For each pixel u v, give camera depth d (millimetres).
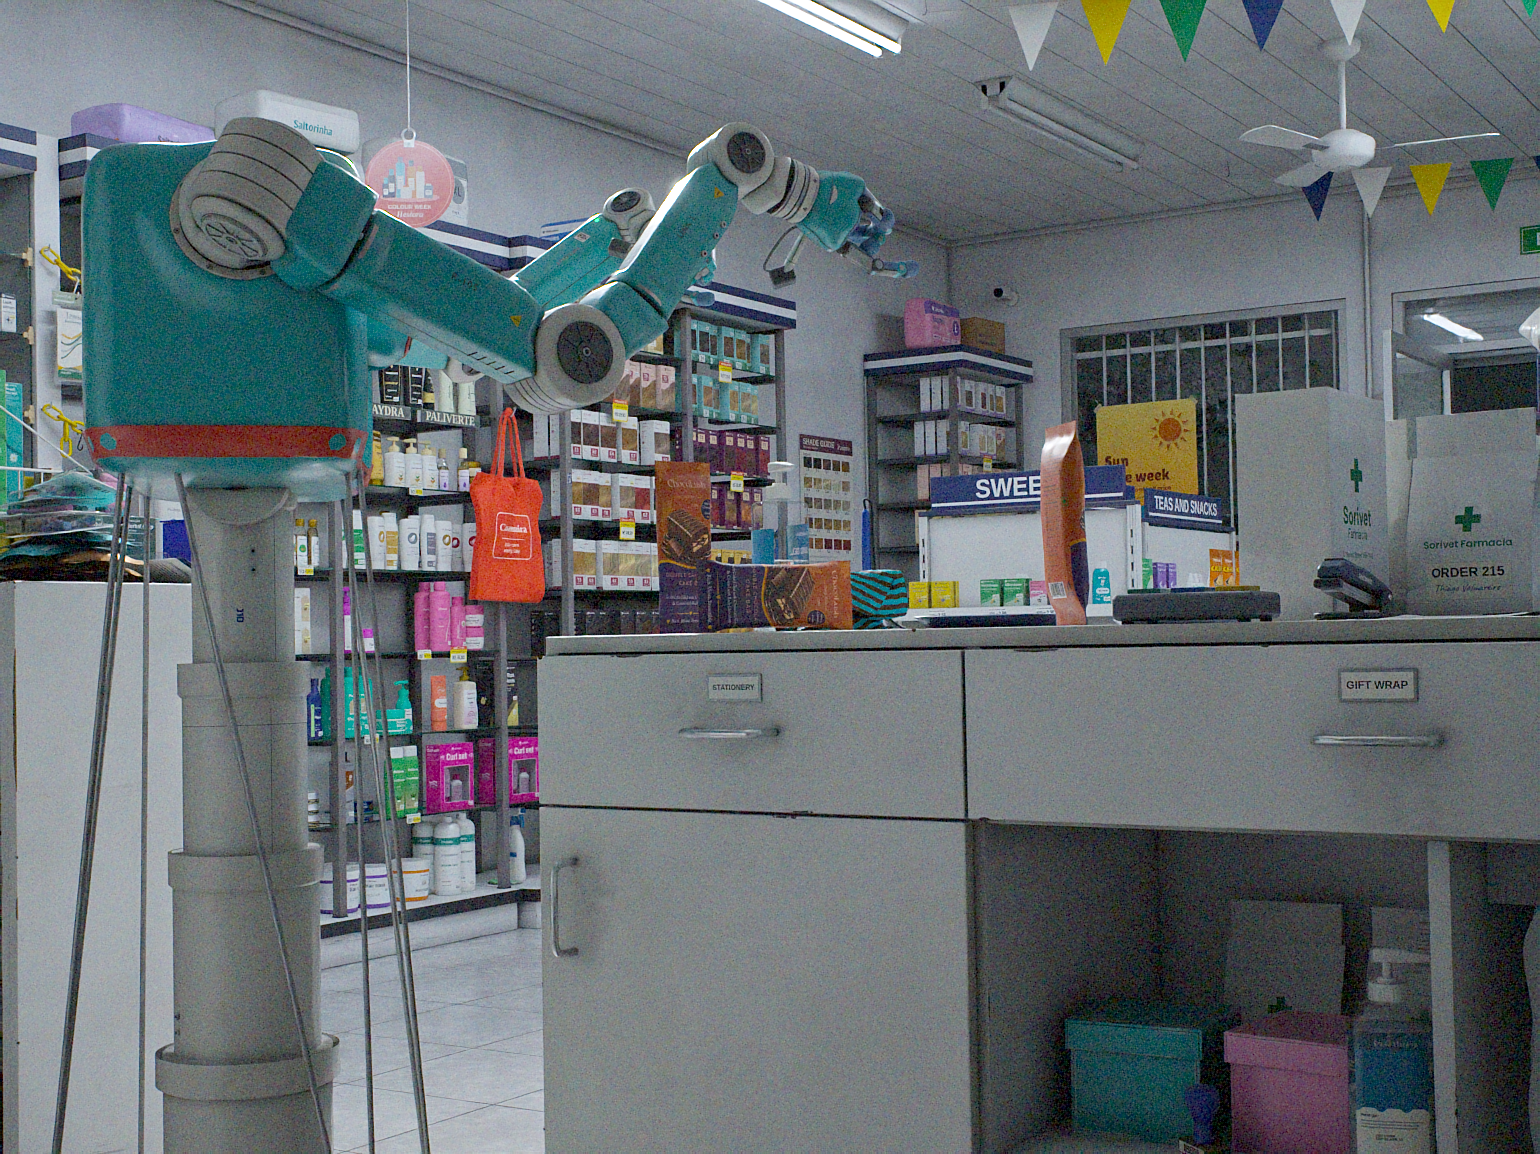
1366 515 1971
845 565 2195
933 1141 1901
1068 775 1831
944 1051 1896
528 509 6511
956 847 1891
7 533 3072
